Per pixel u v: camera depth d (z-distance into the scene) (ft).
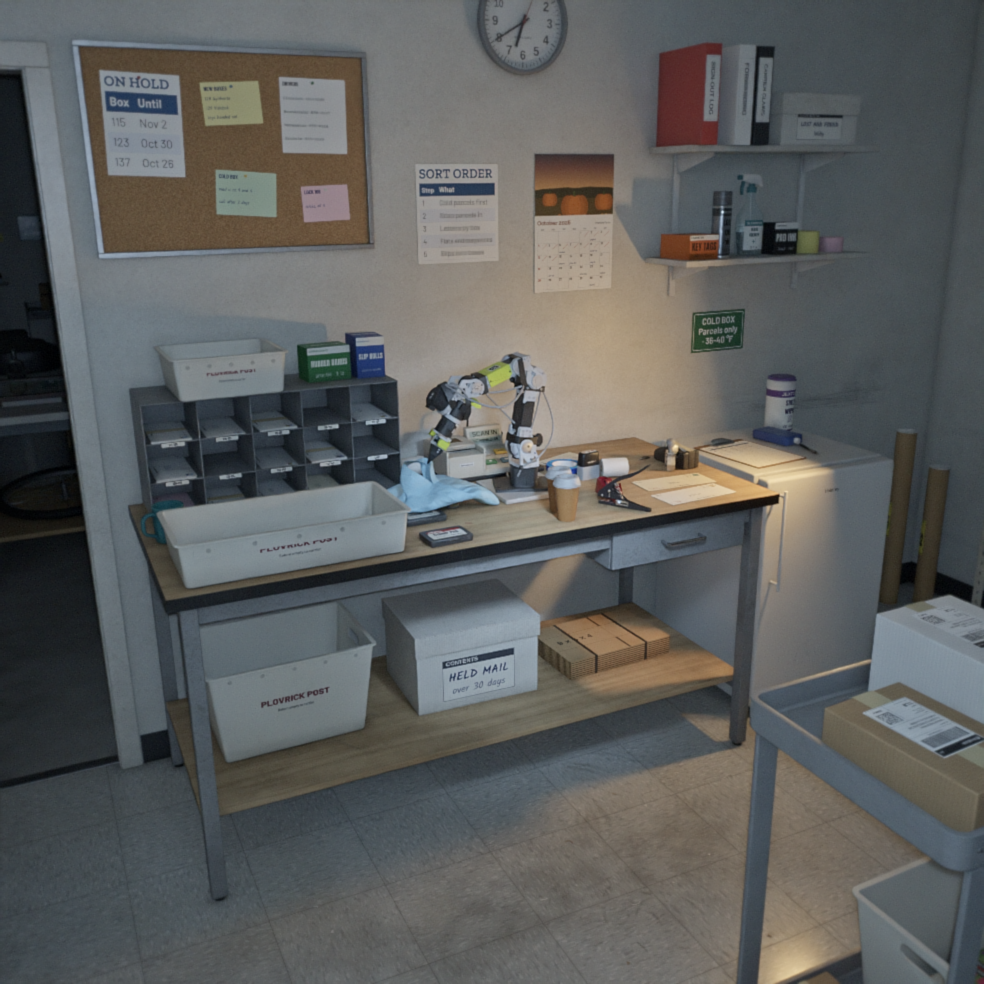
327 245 9.658
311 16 9.096
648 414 11.904
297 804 9.595
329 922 8.051
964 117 12.801
